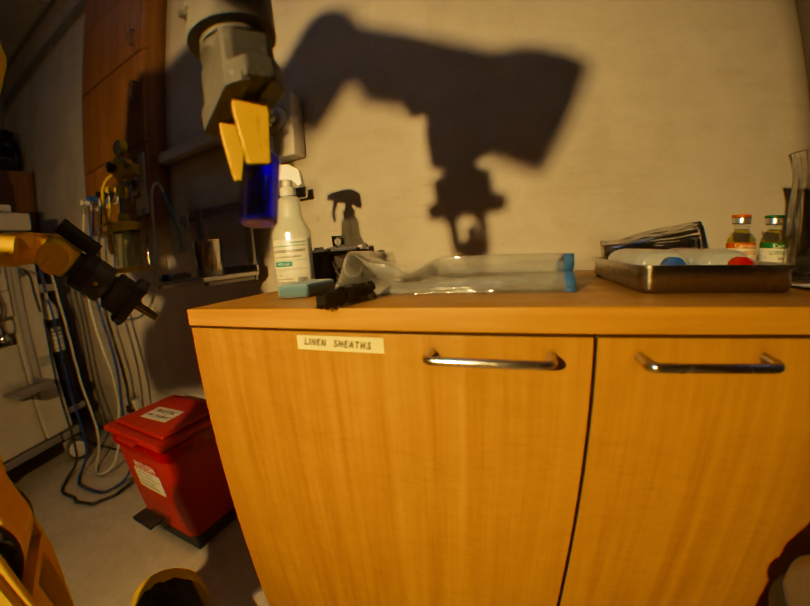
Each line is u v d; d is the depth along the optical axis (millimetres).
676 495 310
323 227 975
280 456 513
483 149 777
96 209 1258
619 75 631
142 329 1441
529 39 682
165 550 983
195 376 1341
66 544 936
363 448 448
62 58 1417
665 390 300
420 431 410
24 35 1562
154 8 1007
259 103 275
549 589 388
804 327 235
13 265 495
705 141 594
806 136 502
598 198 706
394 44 795
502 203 787
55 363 1475
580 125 687
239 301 580
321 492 496
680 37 561
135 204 1150
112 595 773
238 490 580
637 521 331
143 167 1084
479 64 735
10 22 1404
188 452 974
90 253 595
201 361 540
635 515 331
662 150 633
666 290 354
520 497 379
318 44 868
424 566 455
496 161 772
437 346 381
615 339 310
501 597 418
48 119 1559
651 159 646
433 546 441
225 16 240
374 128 862
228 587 862
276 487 535
